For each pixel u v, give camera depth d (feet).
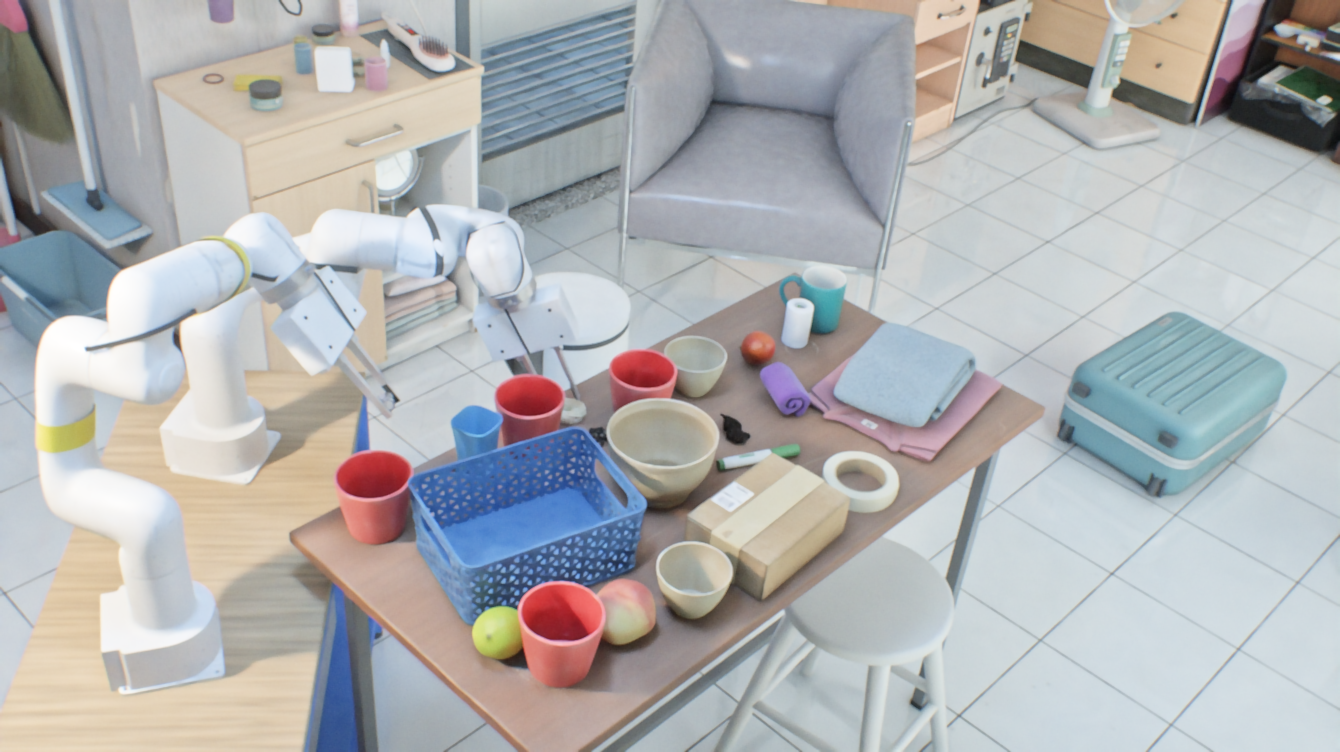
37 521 9.515
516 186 13.428
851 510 6.569
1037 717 8.736
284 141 9.304
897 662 7.131
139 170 10.335
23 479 9.854
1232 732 8.753
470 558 6.085
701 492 6.597
